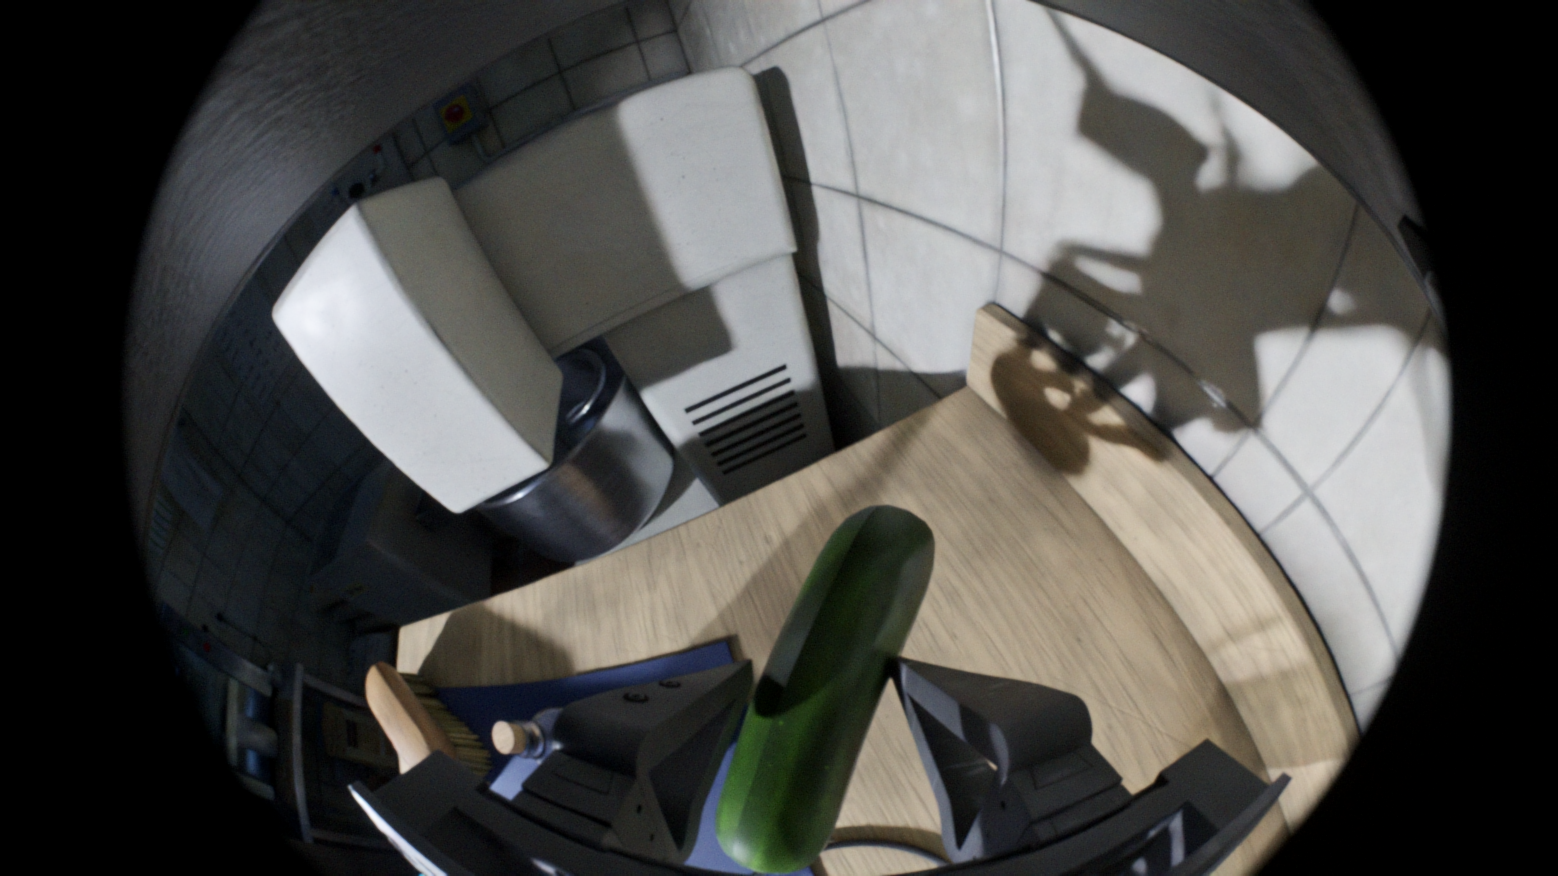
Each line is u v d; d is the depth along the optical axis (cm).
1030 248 19.6
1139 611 14.0
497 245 30.3
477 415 25.0
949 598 19.2
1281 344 5.9
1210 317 9.5
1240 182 5.2
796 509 26.1
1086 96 10.0
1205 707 7.2
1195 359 11.1
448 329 21.2
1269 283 5.7
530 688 18.3
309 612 59.1
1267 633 5.2
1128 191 11.1
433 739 10.7
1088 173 12.8
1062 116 12.1
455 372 22.1
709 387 57.2
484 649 21.0
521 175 27.2
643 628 21.6
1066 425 20.2
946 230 26.7
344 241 11.8
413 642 21.1
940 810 5.1
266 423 47.2
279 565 51.4
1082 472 19.8
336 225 10.9
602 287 38.8
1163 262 11.1
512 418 27.5
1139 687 10.8
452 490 27.7
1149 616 13.4
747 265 44.9
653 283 41.2
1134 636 13.1
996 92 14.7
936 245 28.8
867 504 25.1
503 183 26.8
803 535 24.6
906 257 34.1
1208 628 9.6
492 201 27.3
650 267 39.8
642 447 69.7
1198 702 7.8
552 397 36.9
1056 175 14.8
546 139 26.5
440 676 18.7
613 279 38.8
